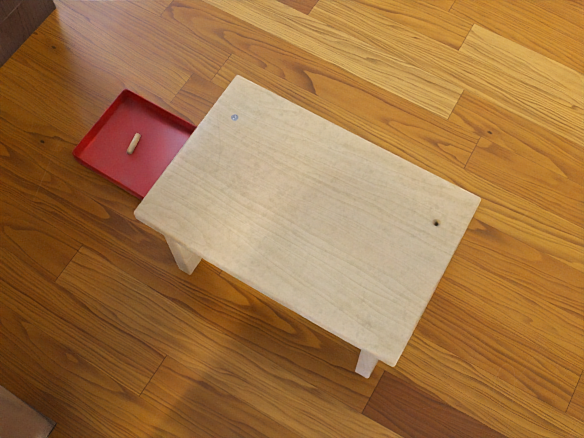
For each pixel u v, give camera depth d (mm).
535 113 1072
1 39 1070
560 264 954
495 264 954
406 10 1164
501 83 1098
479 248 965
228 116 858
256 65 1107
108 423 843
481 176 1019
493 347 898
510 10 1168
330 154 835
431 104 1077
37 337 893
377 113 1068
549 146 1044
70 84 1084
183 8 1160
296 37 1134
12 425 723
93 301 919
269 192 810
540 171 1024
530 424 849
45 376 869
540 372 882
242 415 852
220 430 843
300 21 1150
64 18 1146
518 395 867
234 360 886
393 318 740
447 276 945
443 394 868
